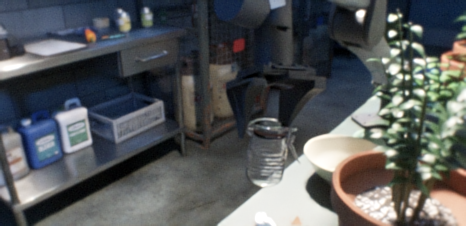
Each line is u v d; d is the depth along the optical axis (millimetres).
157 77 2873
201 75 2382
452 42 5149
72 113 2046
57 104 2303
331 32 727
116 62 1916
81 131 2109
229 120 3015
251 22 494
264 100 3040
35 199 1705
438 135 344
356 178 497
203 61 2337
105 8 2409
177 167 2354
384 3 674
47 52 1668
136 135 2293
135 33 2067
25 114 2157
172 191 2113
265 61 515
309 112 3142
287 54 518
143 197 2063
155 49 2050
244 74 546
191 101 2658
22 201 1673
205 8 2242
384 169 513
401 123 406
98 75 2488
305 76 499
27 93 2138
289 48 521
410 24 333
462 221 424
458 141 370
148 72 2761
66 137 2048
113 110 2473
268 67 487
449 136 383
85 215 1920
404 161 400
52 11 2141
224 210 1948
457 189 461
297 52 3341
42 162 1938
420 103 315
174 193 2095
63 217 1905
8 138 1766
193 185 2166
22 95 2118
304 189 683
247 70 536
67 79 2317
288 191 678
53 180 1834
